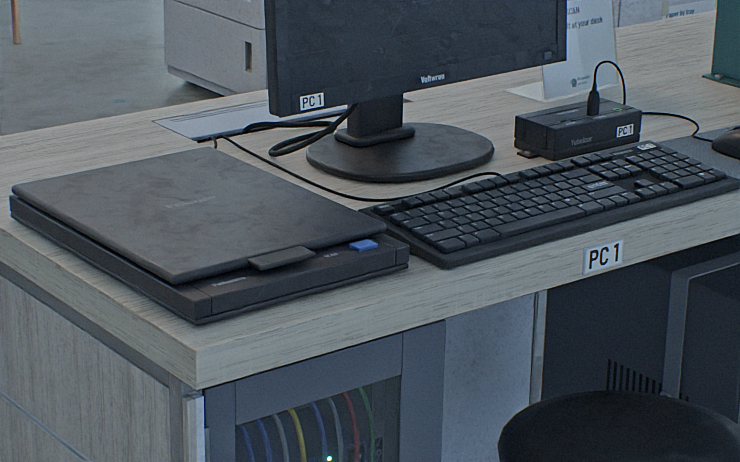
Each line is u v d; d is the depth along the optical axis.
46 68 6.144
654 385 2.286
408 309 1.666
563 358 2.425
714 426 2.022
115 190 1.805
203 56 5.757
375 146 2.068
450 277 1.698
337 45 1.899
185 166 1.887
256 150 2.088
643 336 2.285
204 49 5.743
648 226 1.852
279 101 1.863
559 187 1.895
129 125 2.181
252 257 1.628
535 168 1.940
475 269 1.720
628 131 2.129
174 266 1.598
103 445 1.746
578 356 2.399
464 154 2.043
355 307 1.623
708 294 2.174
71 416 1.796
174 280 1.578
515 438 1.990
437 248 1.734
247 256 1.627
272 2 1.835
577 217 1.835
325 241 1.678
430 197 1.840
